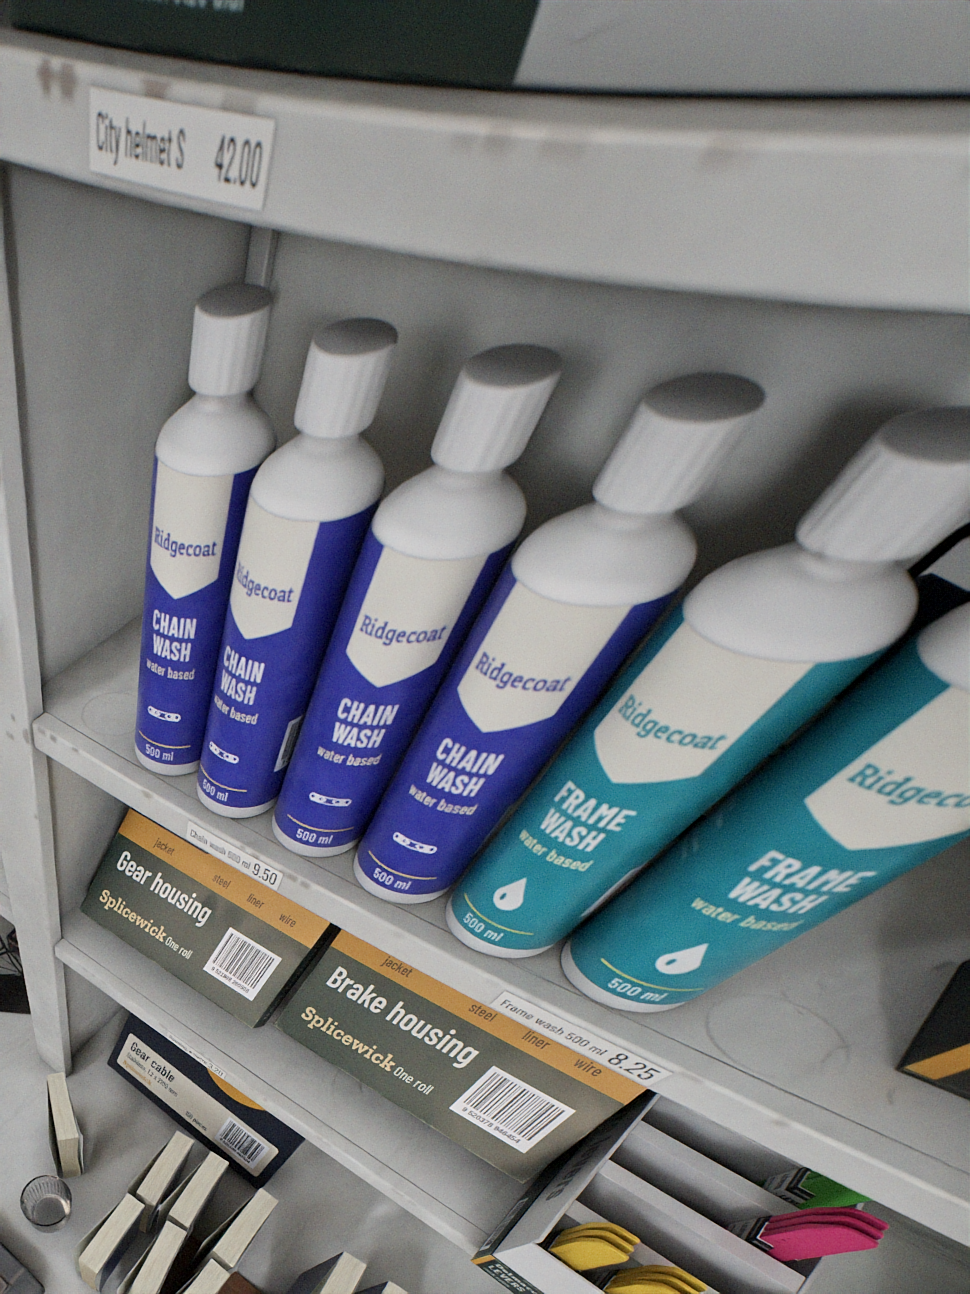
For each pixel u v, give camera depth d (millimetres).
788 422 366
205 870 642
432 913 396
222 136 244
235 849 437
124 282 404
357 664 324
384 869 385
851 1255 557
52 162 284
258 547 321
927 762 236
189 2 247
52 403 409
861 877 268
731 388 237
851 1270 552
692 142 189
